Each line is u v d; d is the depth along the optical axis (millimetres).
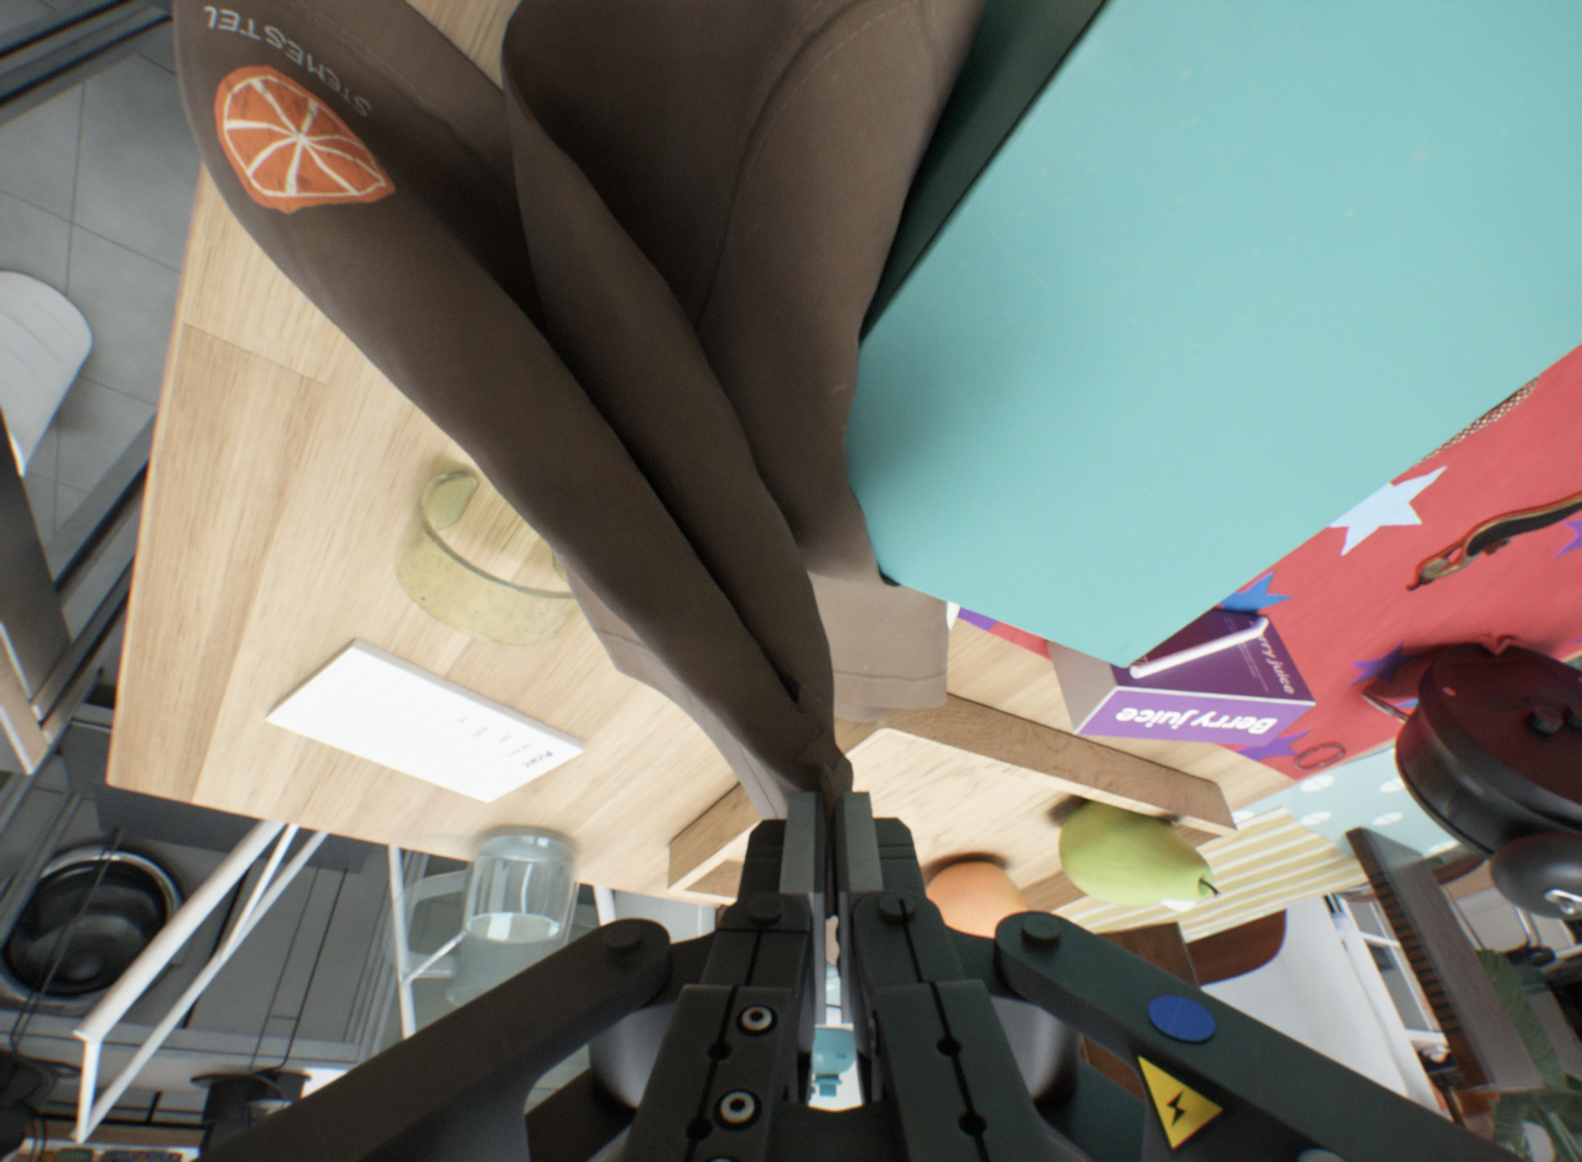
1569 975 3654
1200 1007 83
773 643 152
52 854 1873
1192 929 887
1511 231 134
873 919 103
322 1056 1601
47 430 1291
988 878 536
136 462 429
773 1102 68
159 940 431
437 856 2571
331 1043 1623
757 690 148
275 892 926
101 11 684
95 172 992
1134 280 138
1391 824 684
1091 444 167
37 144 958
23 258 1068
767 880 122
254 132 149
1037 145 120
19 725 326
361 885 2314
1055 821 525
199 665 347
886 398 154
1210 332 147
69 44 627
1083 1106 94
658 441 160
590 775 446
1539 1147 3737
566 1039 84
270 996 2022
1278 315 145
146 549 291
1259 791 528
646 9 159
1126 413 161
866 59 132
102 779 1730
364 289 148
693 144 168
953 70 142
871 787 467
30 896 1837
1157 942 841
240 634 333
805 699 149
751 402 161
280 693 368
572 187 158
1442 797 366
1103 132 119
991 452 167
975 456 167
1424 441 172
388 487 277
